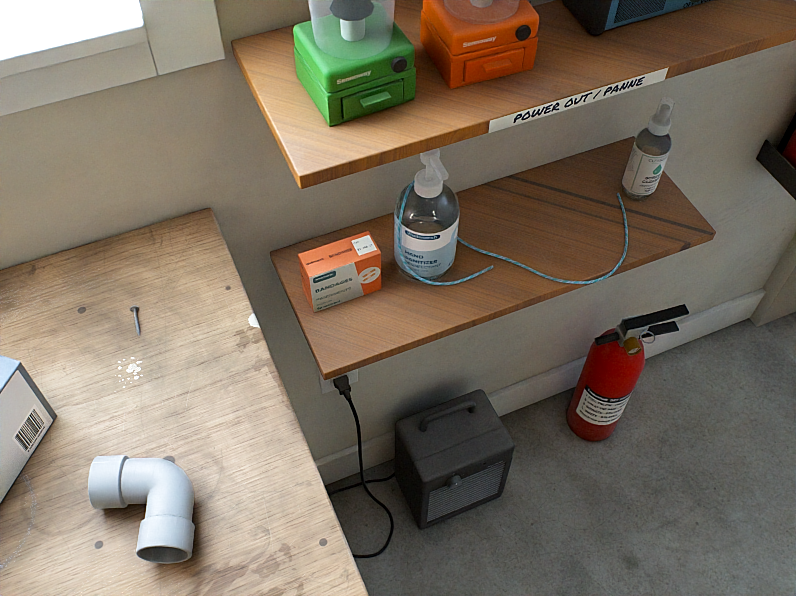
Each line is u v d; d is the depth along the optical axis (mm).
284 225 1100
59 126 847
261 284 1175
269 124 792
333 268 1014
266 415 846
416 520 1683
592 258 1123
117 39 767
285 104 793
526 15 776
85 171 903
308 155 754
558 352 1753
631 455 1806
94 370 875
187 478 771
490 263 1117
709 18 878
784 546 1691
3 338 897
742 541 1696
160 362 881
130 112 869
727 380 1918
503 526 1710
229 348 892
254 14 840
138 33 771
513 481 1768
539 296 1087
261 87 807
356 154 755
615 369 1591
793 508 1739
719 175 1463
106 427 836
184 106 891
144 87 853
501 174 1207
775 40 871
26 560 757
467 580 1645
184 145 931
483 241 1139
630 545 1689
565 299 1584
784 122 1416
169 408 849
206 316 916
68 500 791
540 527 1710
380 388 1554
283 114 785
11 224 917
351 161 751
